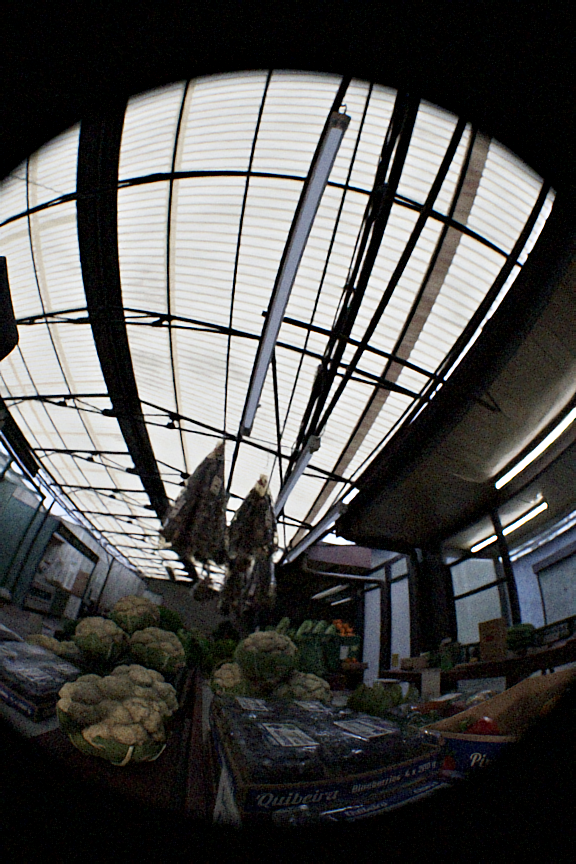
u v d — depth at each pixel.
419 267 1.237
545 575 3.061
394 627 2.543
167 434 3.474
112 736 0.145
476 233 0.831
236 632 2.673
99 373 2.859
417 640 1.969
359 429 2.315
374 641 2.768
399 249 1.202
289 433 2.666
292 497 3.440
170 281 1.858
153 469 4.384
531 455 1.353
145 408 3.232
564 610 2.250
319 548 3.561
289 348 1.928
